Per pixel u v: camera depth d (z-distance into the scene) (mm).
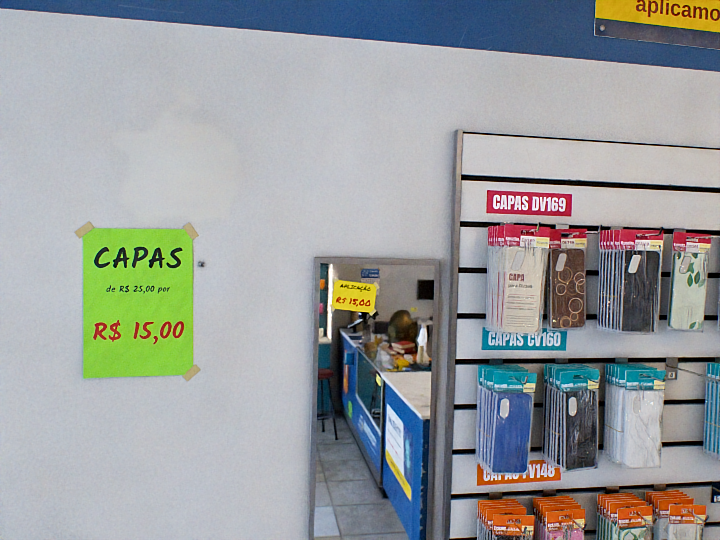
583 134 1342
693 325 1339
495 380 1210
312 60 1231
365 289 1252
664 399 1386
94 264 1175
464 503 1311
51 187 1156
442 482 1320
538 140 1304
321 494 1256
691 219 1377
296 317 1249
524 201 1304
